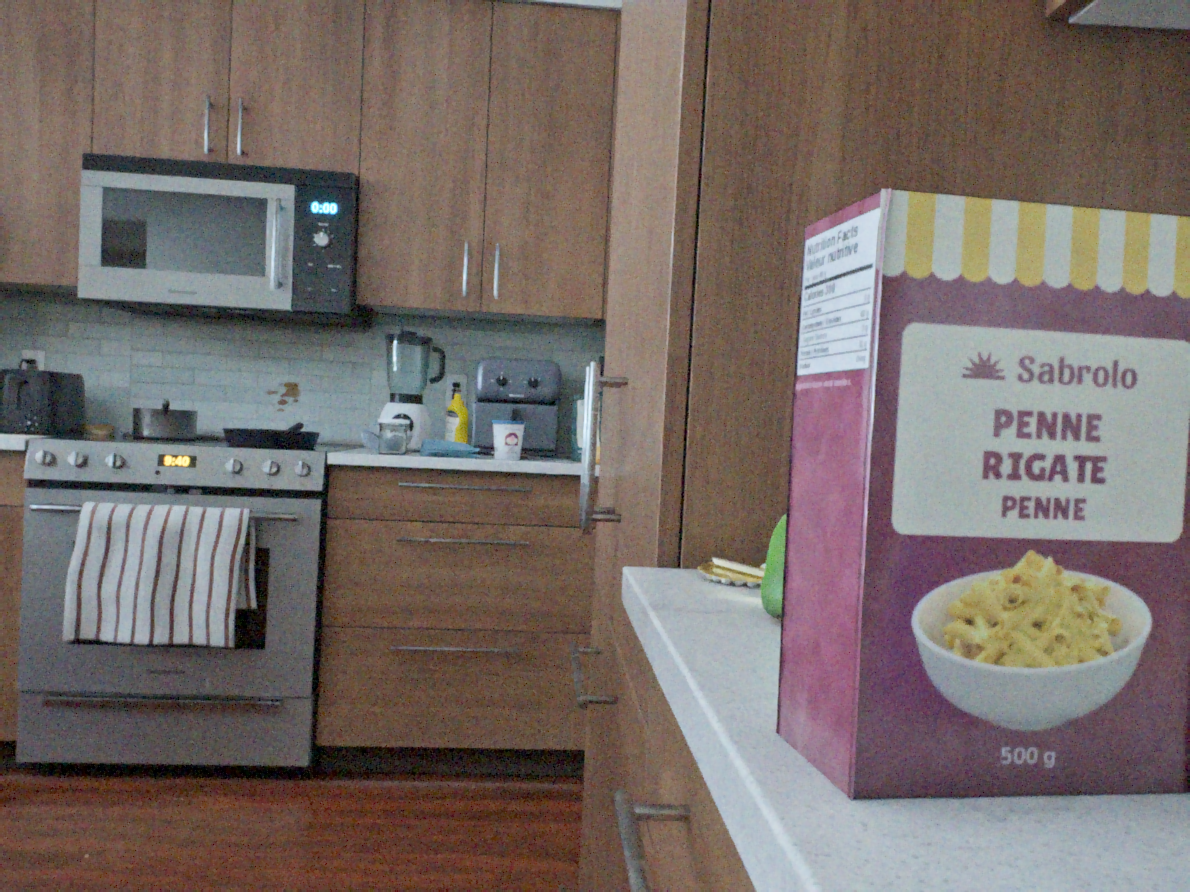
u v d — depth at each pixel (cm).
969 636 31.2
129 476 259.7
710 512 78.9
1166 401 32.3
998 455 31.2
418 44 294.2
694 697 42.5
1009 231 31.1
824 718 32.7
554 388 300.2
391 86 294.0
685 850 58.9
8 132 286.8
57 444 259.8
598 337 332.9
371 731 270.1
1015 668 31.6
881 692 30.8
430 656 270.7
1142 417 32.1
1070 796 32.1
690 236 78.3
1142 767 32.6
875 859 26.5
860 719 30.7
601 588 136.6
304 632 264.0
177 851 225.0
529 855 230.8
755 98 78.2
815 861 26.2
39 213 288.0
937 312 30.7
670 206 80.3
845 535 31.6
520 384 299.1
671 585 69.8
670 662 50.0
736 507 79.0
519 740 273.1
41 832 232.4
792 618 35.8
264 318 316.9
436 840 236.6
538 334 331.4
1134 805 31.6
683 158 78.1
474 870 222.0
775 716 39.1
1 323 319.1
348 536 268.2
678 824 61.8
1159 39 80.4
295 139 292.5
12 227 287.6
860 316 31.3
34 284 300.7
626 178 127.1
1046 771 32.0
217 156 291.0
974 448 31.0
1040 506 31.5
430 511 269.5
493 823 247.8
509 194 297.3
